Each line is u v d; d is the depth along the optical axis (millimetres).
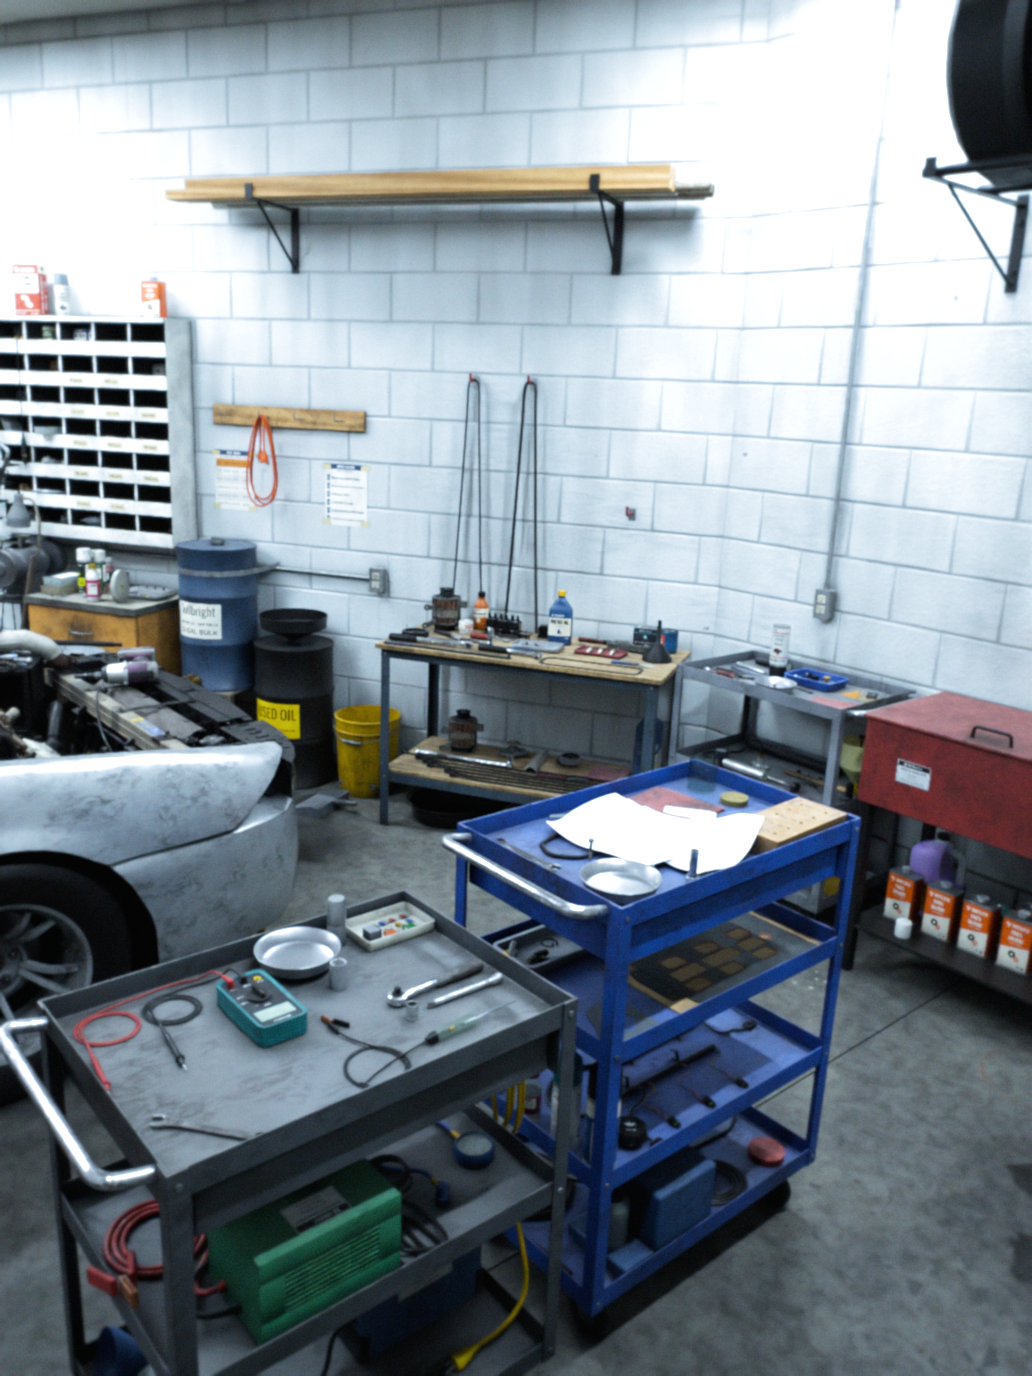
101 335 5081
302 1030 1710
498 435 4662
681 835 2189
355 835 4542
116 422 5252
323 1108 1479
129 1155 1542
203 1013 1760
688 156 4143
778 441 4161
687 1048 2451
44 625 5116
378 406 4823
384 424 4833
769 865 2101
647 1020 2064
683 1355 2123
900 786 3352
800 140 3909
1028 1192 2610
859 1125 2834
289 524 5118
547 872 1973
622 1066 2375
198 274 4982
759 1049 2459
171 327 4929
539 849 2158
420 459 4812
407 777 4567
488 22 4283
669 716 4686
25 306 5202
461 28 4324
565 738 4878
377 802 4914
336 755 5326
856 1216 2512
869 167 3721
